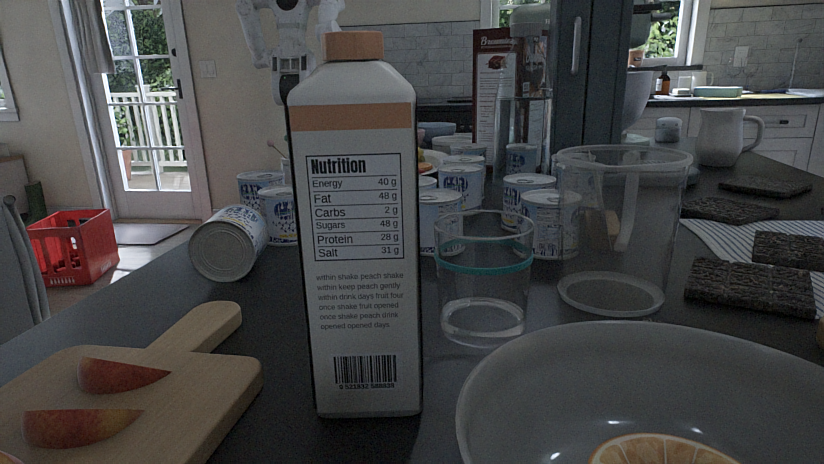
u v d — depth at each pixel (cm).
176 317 50.0
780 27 309.4
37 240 303.2
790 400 26.7
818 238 62.2
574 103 90.7
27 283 143.2
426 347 43.2
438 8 337.3
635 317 47.2
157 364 38.6
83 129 403.3
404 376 33.7
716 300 49.2
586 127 91.6
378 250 31.1
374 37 29.8
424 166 111.6
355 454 31.6
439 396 36.8
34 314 148.4
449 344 43.6
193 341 41.8
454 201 62.4
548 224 60.1
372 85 28.7
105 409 31.0
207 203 404.9
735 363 28.5
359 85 28.7
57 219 324.4
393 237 30.9
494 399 27.6
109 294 55.6
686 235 68.3
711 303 49.4
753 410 27.8
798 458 25.9
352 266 31.4
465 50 341.5
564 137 92.7
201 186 401.4
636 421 30.2
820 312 46.9
